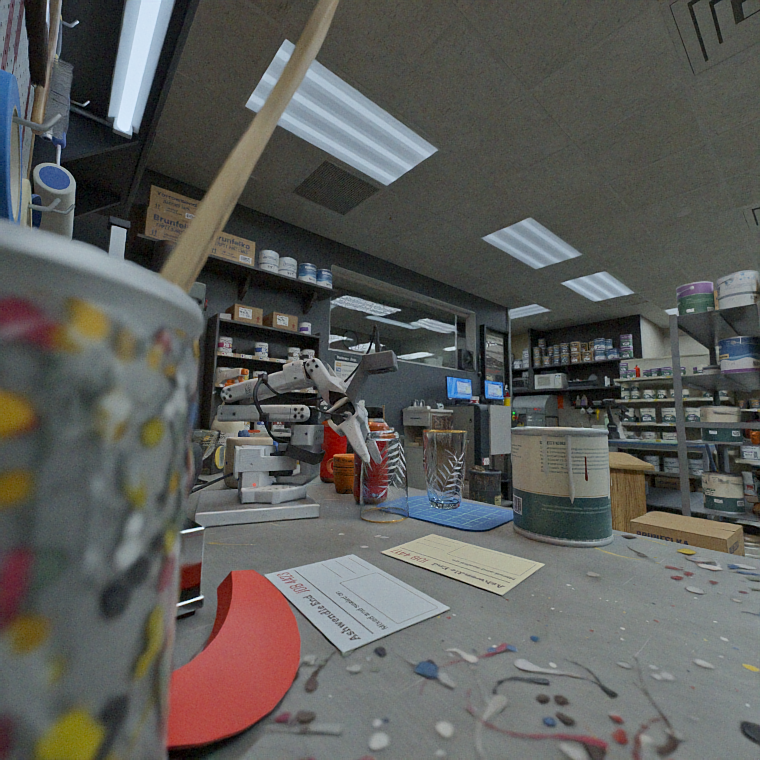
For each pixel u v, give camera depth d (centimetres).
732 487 194.9
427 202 324.9
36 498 6.1
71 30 77.4
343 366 391.8
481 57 194.8
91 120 98.8
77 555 6.5
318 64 200.1
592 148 257.8
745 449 431.5
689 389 505.8
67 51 81.8
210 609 25.2
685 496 200.1
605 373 671.4
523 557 35.9
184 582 23.8
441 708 16.8
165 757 10.5
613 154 263.2
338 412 51.4
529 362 738.3
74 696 6.4
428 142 254.2
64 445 6.4
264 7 172.9
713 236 374.4
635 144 253.4
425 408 413.9
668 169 277.5
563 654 20.9
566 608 26.2
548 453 41.1
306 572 31.2
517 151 261.9
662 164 272.3
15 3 56.5
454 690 18.0
